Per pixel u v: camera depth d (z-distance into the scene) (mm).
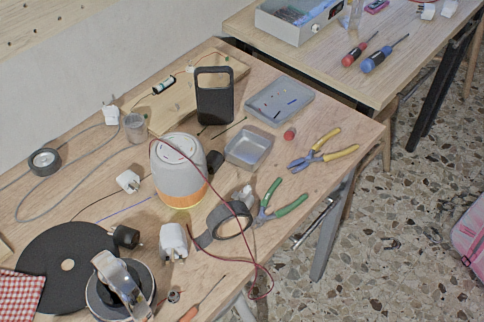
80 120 1037
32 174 940
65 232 847
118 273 638
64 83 950
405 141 1997
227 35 1296
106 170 944
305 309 1525
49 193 908
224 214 781
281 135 1000
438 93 1692
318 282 1586
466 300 1538
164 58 1144
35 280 768
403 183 1852
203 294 770
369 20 1239
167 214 873
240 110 1052
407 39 1183
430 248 1664
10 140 921
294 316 1511
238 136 973
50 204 891
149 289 691
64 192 909
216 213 789
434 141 1995
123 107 1043
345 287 1573
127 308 642
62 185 921
